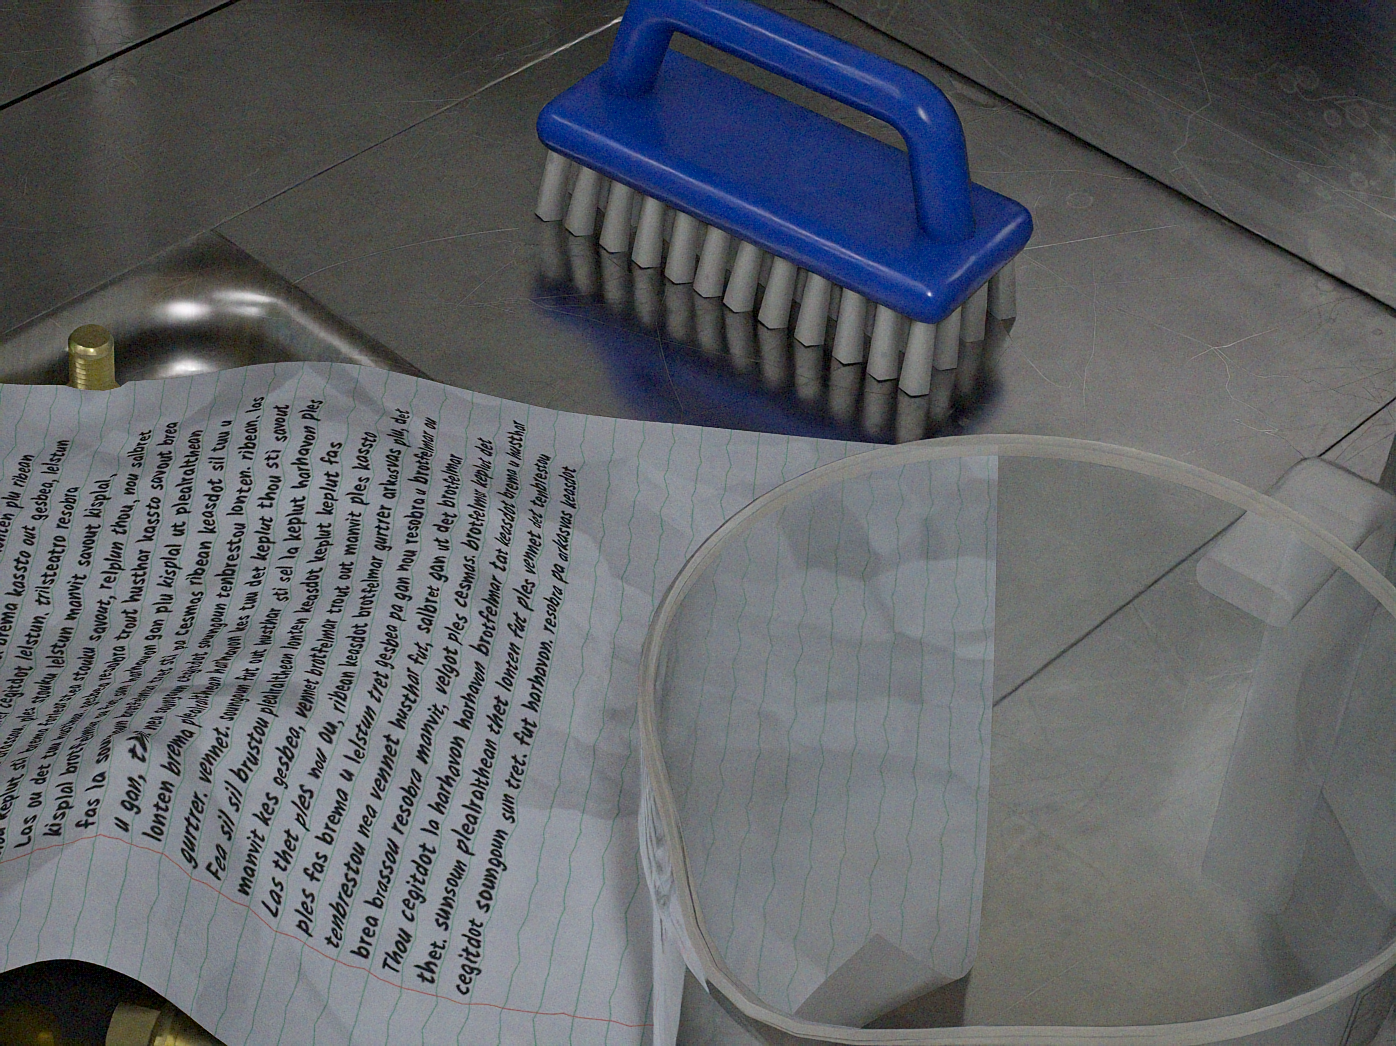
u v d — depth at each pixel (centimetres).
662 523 80.7
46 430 82.6
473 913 70.0
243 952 66.5
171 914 65.5
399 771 71.2
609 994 68.7
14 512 79.5
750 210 85.5
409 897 69.7
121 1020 68.1
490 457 80.7
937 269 83.6
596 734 74.3
